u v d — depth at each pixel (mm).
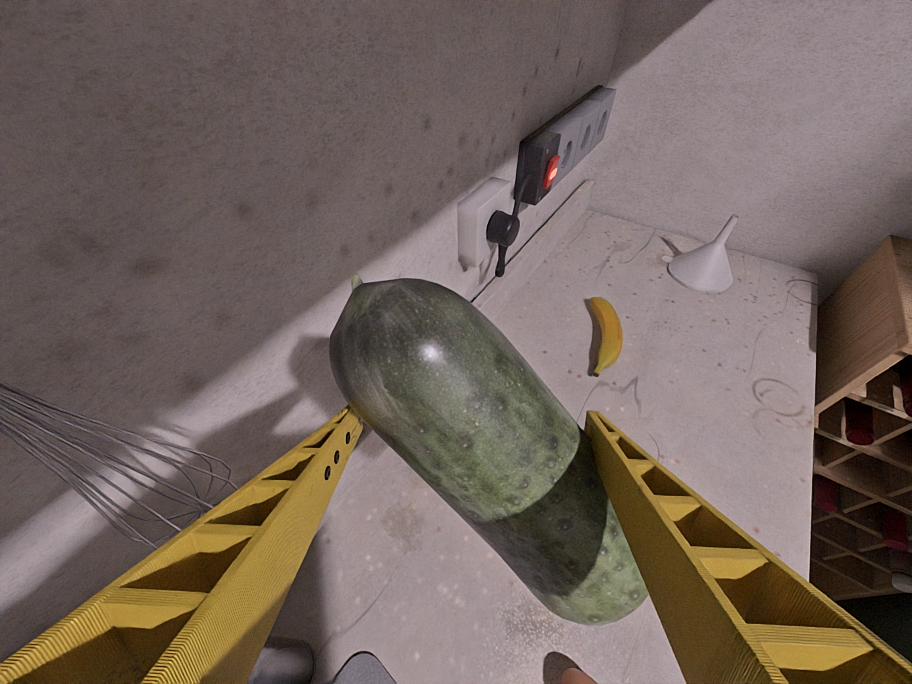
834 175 611
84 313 179
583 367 564
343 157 267
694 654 62
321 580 386
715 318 628
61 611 233
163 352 218
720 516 75
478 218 425
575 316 638
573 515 104
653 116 697
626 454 104
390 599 374
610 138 762
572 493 104
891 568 699
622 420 503
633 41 643
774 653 52
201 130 187
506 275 607
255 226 233
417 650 347
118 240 178
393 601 373
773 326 613
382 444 463
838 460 640
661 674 332
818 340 673
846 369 555
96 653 56
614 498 98
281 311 279
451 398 92
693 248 764
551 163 503
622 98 706
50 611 227
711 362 566
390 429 98
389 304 93
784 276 698
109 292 184
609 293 676
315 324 315
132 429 222
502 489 99
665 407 515
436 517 425
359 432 126
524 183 505
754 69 583
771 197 676
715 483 444
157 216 187
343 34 229
